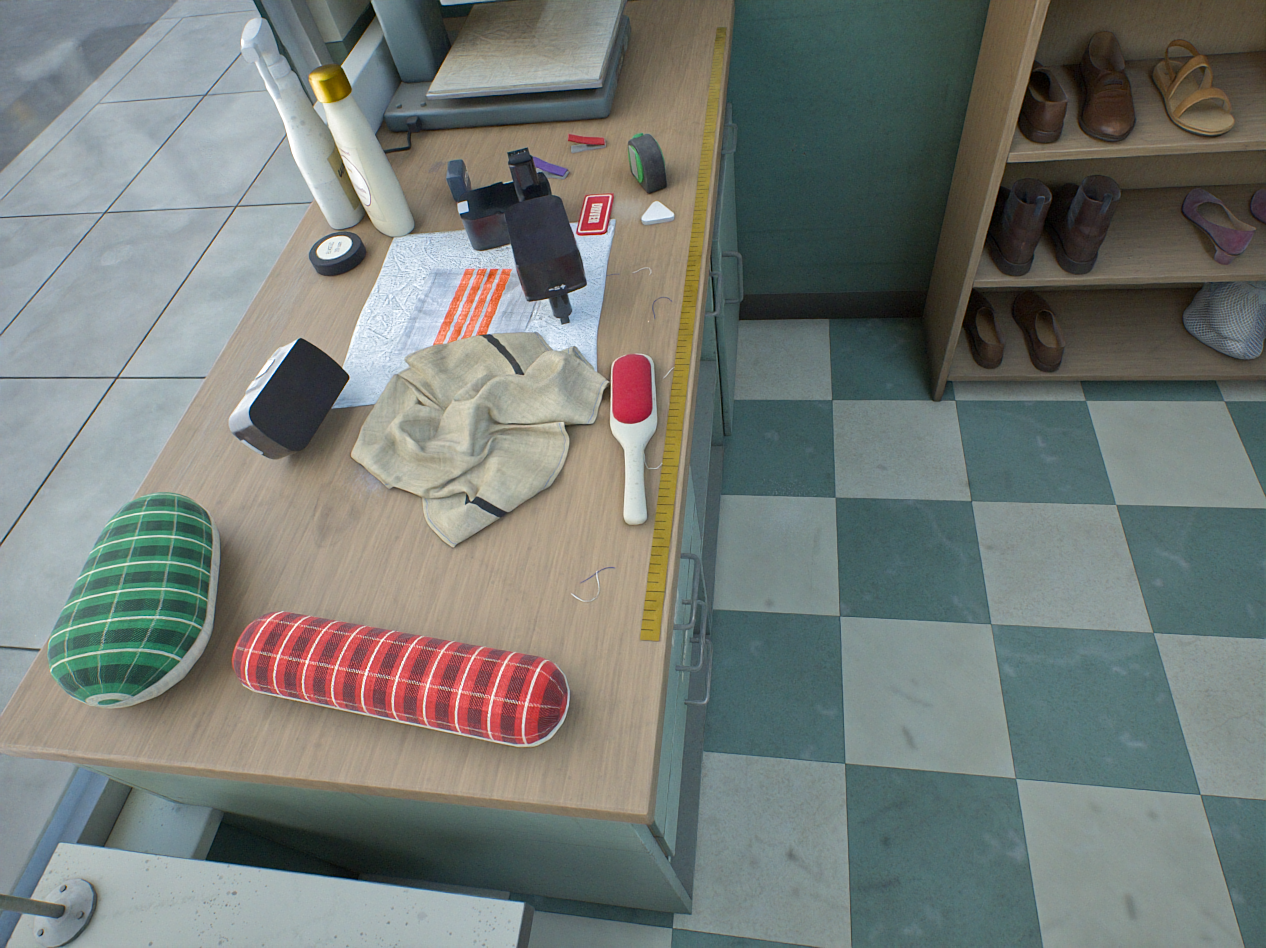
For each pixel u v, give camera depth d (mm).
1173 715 1435
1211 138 1341
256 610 795
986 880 1320
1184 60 1493
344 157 1077
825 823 1408
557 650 721
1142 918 1258
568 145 1248
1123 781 1381
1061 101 1340
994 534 1708
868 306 2124
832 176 1821
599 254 1067
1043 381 1942
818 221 1926
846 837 1390
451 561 797
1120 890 1285
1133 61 1515
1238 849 1296
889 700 1524
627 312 989
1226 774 1365
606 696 688
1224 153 1647
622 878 1017
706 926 1338
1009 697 1495
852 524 1773
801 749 1492
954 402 1941
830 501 1818
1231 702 1434
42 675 784
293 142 1094
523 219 951
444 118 1310
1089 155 1380
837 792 1437
